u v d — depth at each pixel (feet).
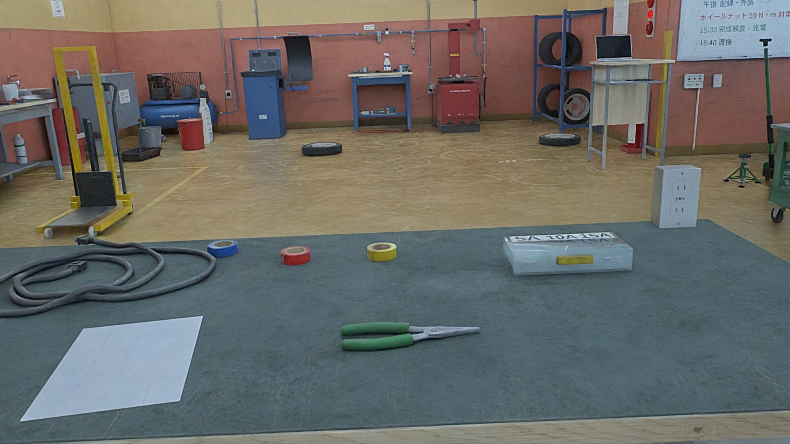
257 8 29.466
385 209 15.254
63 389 2.438
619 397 2.237
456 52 28.690
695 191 4.093
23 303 3.266
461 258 3.734
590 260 3.361
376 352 2.636
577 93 25.918
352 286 3.369
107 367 2.596
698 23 19.225
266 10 29.497
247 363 2.587
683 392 2.252
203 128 27.004
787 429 2.149
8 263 3.980
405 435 2.130
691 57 19.502
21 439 2.133
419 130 28.782
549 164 19.866
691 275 3.330
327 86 30.494
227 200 16.825
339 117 30.913
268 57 28.603
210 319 3.026
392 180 18.465
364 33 29.623
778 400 2.180
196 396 2.355
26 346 2.821
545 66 29.116
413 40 29.718
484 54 30.040
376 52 30.095
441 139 25.859
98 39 28.108
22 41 22.207
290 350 2.683
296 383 2.418
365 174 19.478
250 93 27.468
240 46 29.916
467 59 30.254
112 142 24.736
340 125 31.018
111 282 3.573
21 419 2.247
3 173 18.586
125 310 3.174
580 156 20.981
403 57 30.179
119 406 2.304
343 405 2.257
